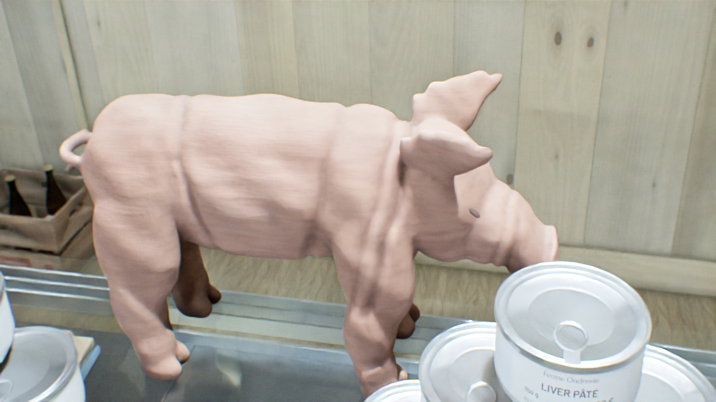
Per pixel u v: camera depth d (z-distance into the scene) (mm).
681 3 2409
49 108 3081
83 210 3035
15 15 2927
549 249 558
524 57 2584
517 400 442
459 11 2562
